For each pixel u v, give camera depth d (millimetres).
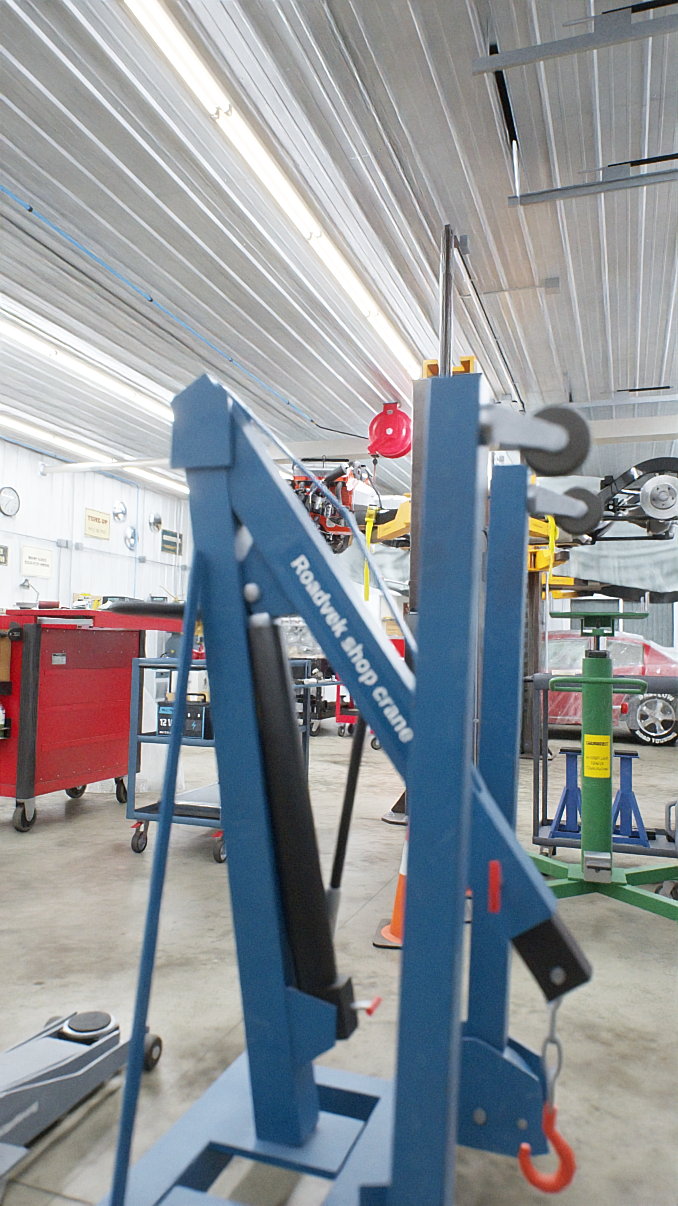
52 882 3327
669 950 2707
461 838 982
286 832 1316
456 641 996
